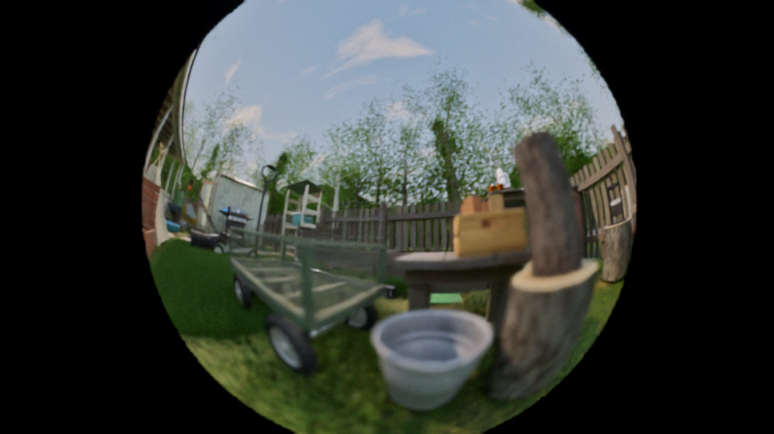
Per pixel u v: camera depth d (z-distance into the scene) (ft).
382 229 8.576
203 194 8.410
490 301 2.079
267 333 0.950
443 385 0.478
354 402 0.486
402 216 8.509
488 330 0.814
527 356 0.361
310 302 0.900
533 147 0.935
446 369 0.514
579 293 0.285
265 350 0.853
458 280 1.852
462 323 1.187
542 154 0.854
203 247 3.093
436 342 1.249
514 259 1.373
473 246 1.706
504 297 1.594
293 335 0.877
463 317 1.214
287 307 0.968
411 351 1.227
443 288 4.332
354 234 9.498
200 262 1.825
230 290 1.561
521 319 0.602
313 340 1.449
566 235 0.607
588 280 0.263
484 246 1.651
